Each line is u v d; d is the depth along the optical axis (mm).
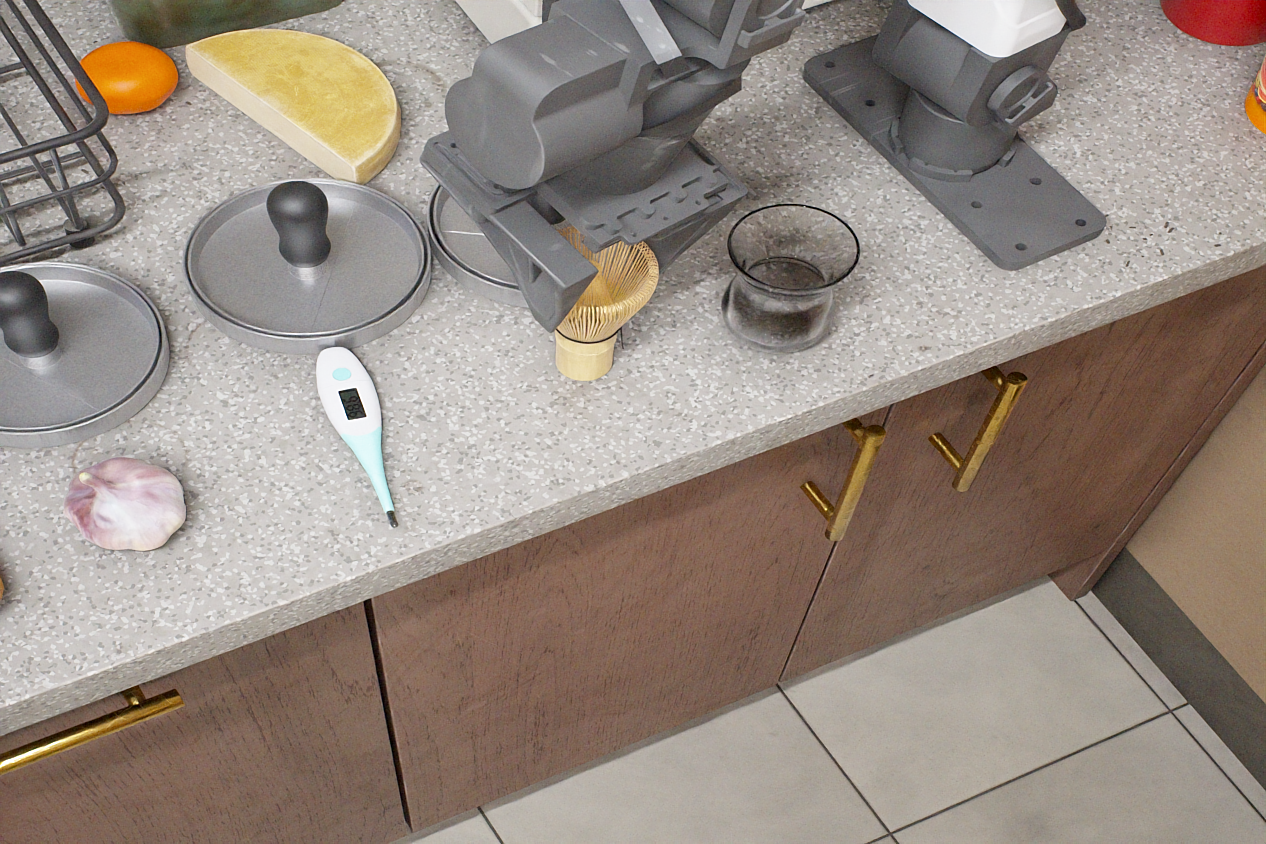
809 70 1197
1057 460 1515
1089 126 1197
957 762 1891
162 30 1176
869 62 1203
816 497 1297
